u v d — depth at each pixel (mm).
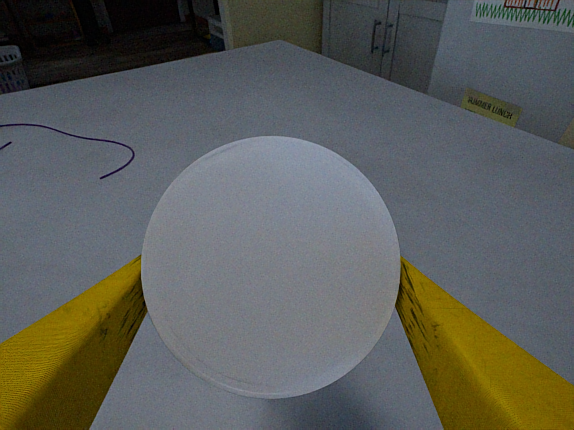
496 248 355
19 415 55
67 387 66
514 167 465
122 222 410
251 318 100
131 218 415
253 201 104
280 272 102
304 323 101
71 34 4469
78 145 561
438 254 352
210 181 103
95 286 91
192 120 617
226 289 100
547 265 336
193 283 99
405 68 1471
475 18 778
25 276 352
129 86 761
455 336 77
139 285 98
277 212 104
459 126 560
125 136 579
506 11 722
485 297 311
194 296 99
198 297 99
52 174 497
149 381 266
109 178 484
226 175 104
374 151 511
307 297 102
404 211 405
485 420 63
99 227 405
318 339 101
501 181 442
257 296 101
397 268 106
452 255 350
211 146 542
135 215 419
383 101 647
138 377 268
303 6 1770
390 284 105
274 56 889
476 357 71
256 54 908
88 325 76
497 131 542
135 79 794
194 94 711
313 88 711
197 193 102
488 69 794
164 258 99
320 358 101
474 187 435
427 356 87
